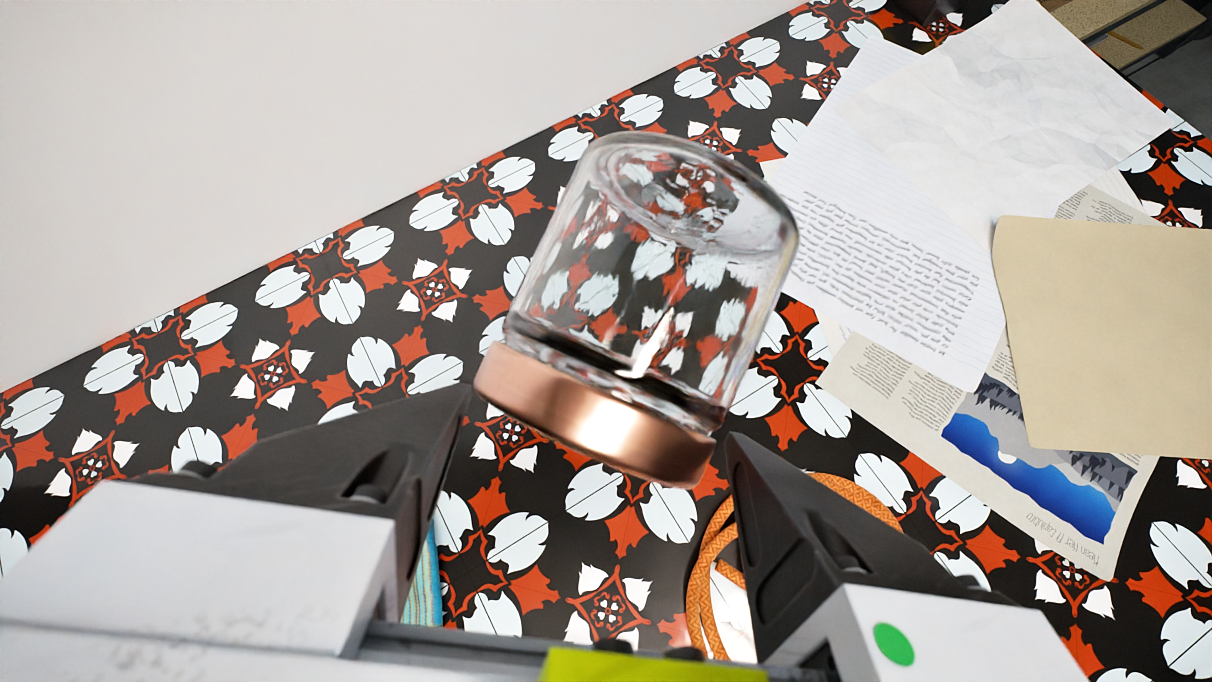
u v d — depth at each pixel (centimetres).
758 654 11.3
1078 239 46.1
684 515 39.3
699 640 35.5
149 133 33.6
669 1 47.6
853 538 10.8
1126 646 35.7
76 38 27.9
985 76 53.8
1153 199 48.3
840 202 48.7
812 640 9.5
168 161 35.7
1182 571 37.3
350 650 6.8
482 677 6.4
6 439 42.5
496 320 45.3
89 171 33.6
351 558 7.3
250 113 35.9
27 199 33.0
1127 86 52.7
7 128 29.5
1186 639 35.8
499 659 8.1
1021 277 45.4
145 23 28.9
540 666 8.1
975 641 8.7
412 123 43.6
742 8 53.5
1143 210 47.8
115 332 45.0
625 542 38.7
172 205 38.4
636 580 37.8
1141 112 51.8
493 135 49.6
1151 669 35.2
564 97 50.4
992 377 42.5
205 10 29.9
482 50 41.5
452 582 38.0
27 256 35.9
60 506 40.5
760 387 42.7
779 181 49.7
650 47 51.1
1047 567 37.5
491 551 38.7
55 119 30.3
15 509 40.5
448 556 38.7
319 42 34.5
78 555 6.5
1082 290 44.9
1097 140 50.5
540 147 51.9
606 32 46.6
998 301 44.7
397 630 8.0
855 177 49.7
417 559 10.8
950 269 45.9
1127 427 40.8
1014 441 40.7
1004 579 37.3
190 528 7.1
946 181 49.2
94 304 41.7
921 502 39.3
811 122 52.2
